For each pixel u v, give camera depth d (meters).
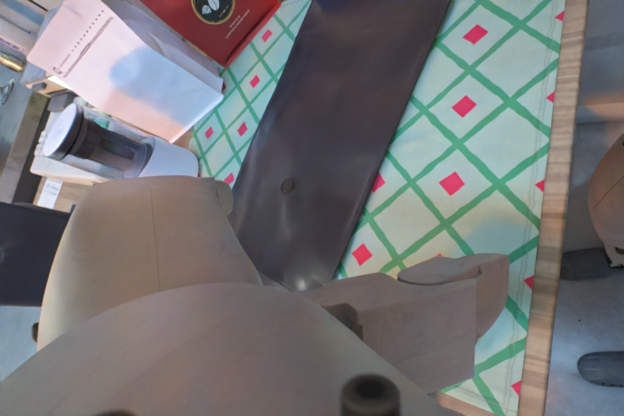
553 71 0.277
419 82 0.343
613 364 0.749
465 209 0.289
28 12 0.961
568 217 0.889
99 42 0.422
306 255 0.353
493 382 0.249
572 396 0.801
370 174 0.339
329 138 0.380
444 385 0.087
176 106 0.511
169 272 0.058
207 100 0.517
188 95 0.500
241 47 0.520
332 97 0.393
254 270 0.069
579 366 0.793
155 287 0.054
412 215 0.313
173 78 0.469
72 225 0.067
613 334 0.788
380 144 0.340
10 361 2.557
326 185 0.368
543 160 0.266
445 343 0.085
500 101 0.295
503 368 0.248
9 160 0.883
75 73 0.448
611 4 0.577
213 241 0.069
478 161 0.293
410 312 0.080
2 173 0.875
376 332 0.077
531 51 0.291
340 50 0.401
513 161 0.278
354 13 0.399
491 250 0.271
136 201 0.075
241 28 0.499
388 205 0.329
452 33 0.336
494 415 0.245
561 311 0.850
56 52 0.427
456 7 0.340
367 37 0.381
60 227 0.332
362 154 0.351
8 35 0.892
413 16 0.350
